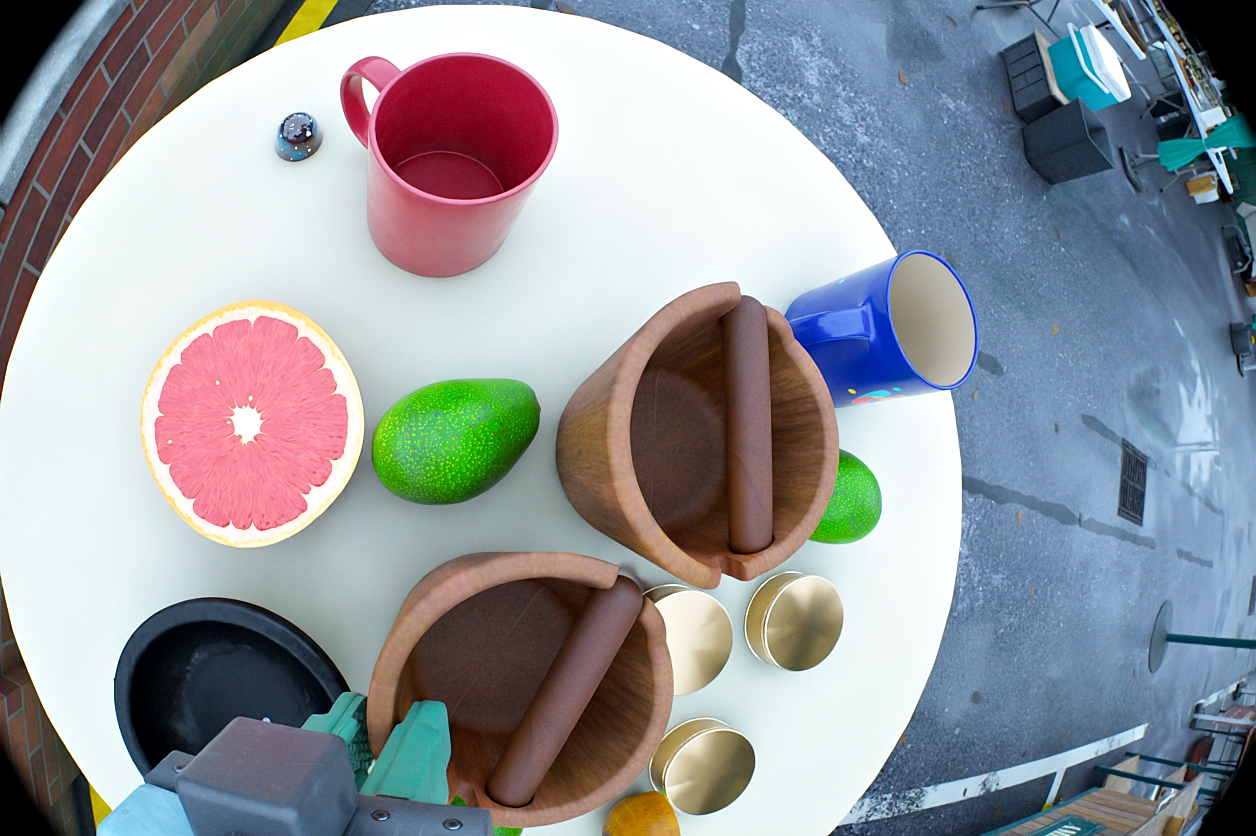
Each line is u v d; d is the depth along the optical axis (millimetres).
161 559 256
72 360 239
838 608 374
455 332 323
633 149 369
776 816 376
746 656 374
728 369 267
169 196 264
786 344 282
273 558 281
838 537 348
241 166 281
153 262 261
